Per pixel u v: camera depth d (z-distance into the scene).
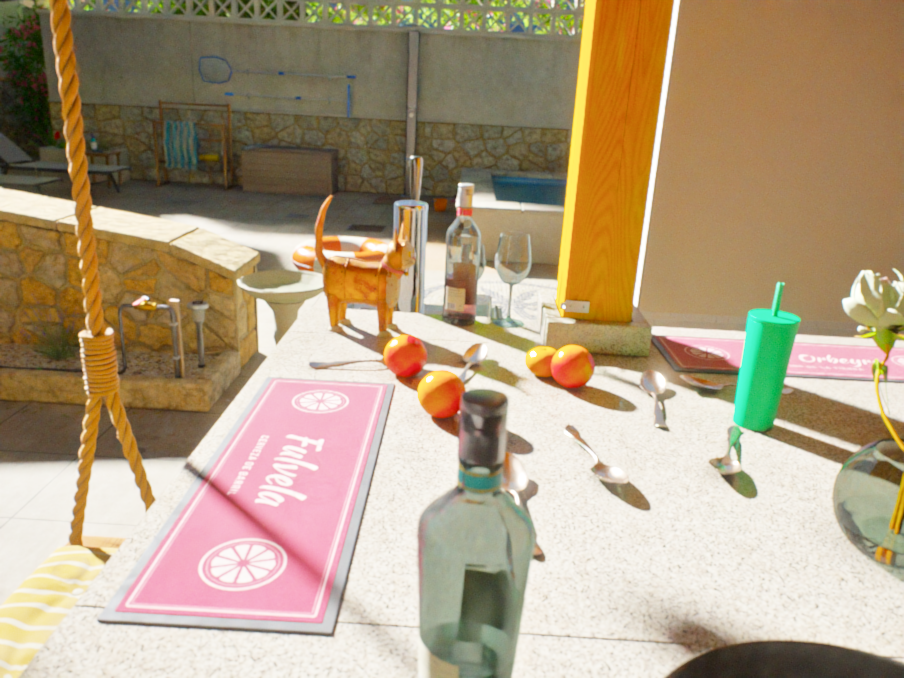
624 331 1.461
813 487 1.002
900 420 1.237
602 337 1.467
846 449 1.120
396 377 1.305
